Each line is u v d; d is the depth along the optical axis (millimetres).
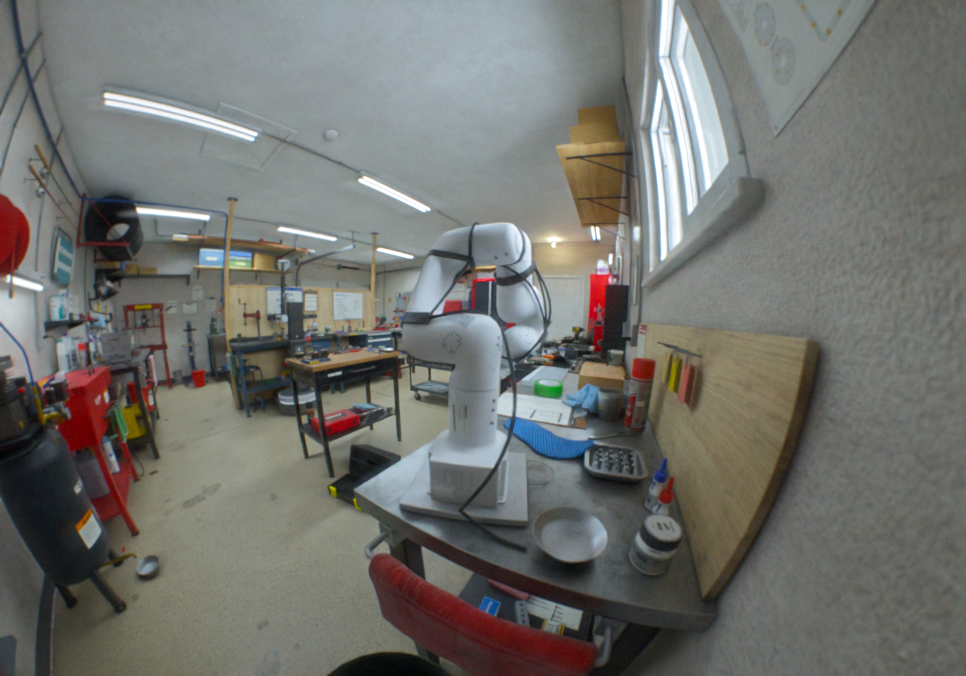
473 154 2030
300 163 1848
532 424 680
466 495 355
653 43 402
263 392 2909
